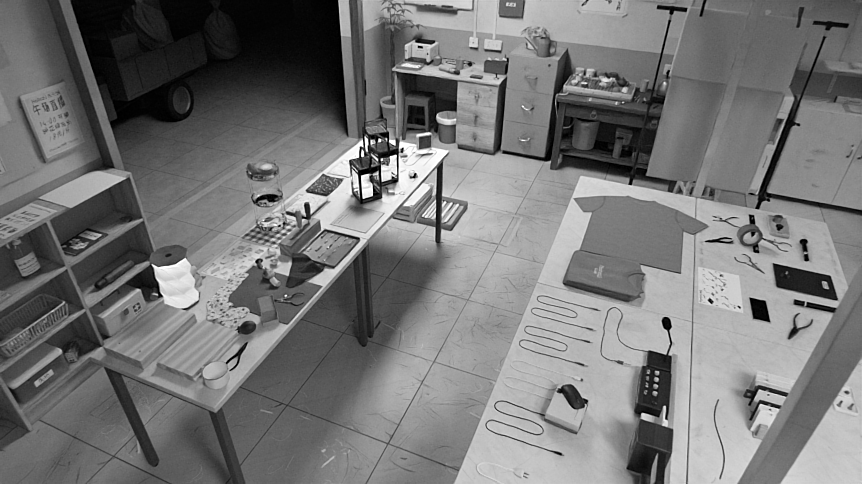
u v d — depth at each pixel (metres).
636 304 2.511
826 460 1.849
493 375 3.145
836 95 4.545
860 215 4.651
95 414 2.886
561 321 2.408
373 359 3.237
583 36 5.087
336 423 2.863
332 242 2.890
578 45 5.146
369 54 5.631
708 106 3.365
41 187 2.781
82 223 3.044
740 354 2.257
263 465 2.656
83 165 2.971
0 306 2.515
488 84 5.113
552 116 5.265
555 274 2.690
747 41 2.817
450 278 3.880
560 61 4.982
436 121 5.917
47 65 2.669
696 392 2.091
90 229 3.033
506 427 1.953
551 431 1.941
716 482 1.781
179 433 2.798
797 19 2.942
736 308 2.493
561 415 1.921
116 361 2.189
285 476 2.610
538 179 5.120
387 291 3.754
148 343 2.207
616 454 1.866
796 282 2.639
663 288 2.609
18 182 2.668
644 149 5.154
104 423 2.840
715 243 2.928
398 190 3.365
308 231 2.872
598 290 2.558
